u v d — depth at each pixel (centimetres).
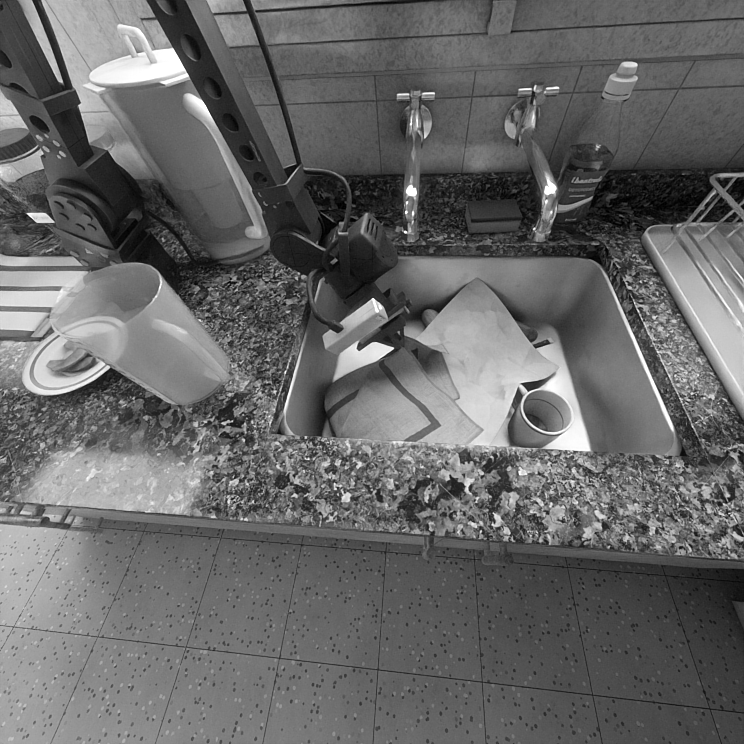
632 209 58.2
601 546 29.9
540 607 96.2
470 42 42.3
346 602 99.5
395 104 49.4
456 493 33.2
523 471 34.0
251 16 28.2
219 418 39.5
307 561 106.1
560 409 51.7
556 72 44.9
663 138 50.6
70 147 34.7
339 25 41.8
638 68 43.9
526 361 63.4
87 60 47.6
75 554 111.1
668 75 44.3
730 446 34.2
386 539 86.1
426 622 95.7
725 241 51.7
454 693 87.1
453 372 59.9
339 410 55.2
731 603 94.2
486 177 56.0
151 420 39.8
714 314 43.7
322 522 32.4
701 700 83.8
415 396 56.6
